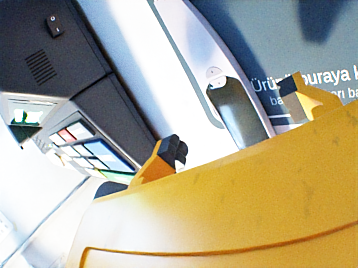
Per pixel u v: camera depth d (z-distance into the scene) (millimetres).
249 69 134
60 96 170
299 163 54
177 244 66
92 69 191
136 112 222
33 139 814
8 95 139
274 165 61
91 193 1233
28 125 300
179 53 158
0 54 128
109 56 208
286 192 52
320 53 97
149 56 178
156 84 195
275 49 114
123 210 104
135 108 223
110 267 83
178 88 182
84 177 1212
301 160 55
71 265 100
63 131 245
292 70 116
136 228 87
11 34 133
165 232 74
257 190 60
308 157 53
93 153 248
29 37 146
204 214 68
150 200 94
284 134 66
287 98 92
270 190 56
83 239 112
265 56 121
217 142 195
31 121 260
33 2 145
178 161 141
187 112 194
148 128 246
